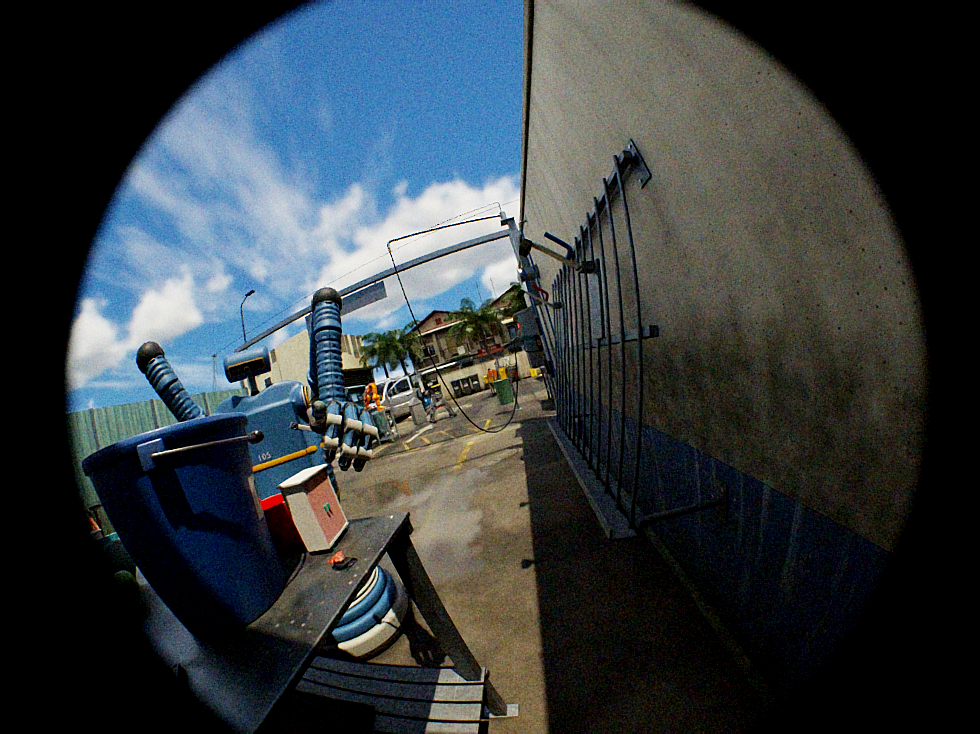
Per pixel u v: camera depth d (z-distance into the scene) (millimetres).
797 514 325
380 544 400
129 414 1976
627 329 1000
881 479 151
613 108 489
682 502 842
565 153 901
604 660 647
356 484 3658
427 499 2559
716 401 569
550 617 920
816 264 219
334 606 253
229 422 267
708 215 401
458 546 1642
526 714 516
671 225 529
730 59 150
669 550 1005
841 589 184
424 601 479
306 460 953
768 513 411
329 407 514
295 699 391
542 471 2506
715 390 564
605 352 1342
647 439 1077
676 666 516
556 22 410
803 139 142
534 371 15604
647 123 417
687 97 277
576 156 828
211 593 178
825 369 250
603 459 1998
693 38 169
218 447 243
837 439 238
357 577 314
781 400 358
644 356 922
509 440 3914
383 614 942
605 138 602
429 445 5078
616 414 1431
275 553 311
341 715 372
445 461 3742
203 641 150
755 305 372
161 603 190
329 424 465
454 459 3724
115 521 113
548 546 1415
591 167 767
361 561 355
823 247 197
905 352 110
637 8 194
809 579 267
